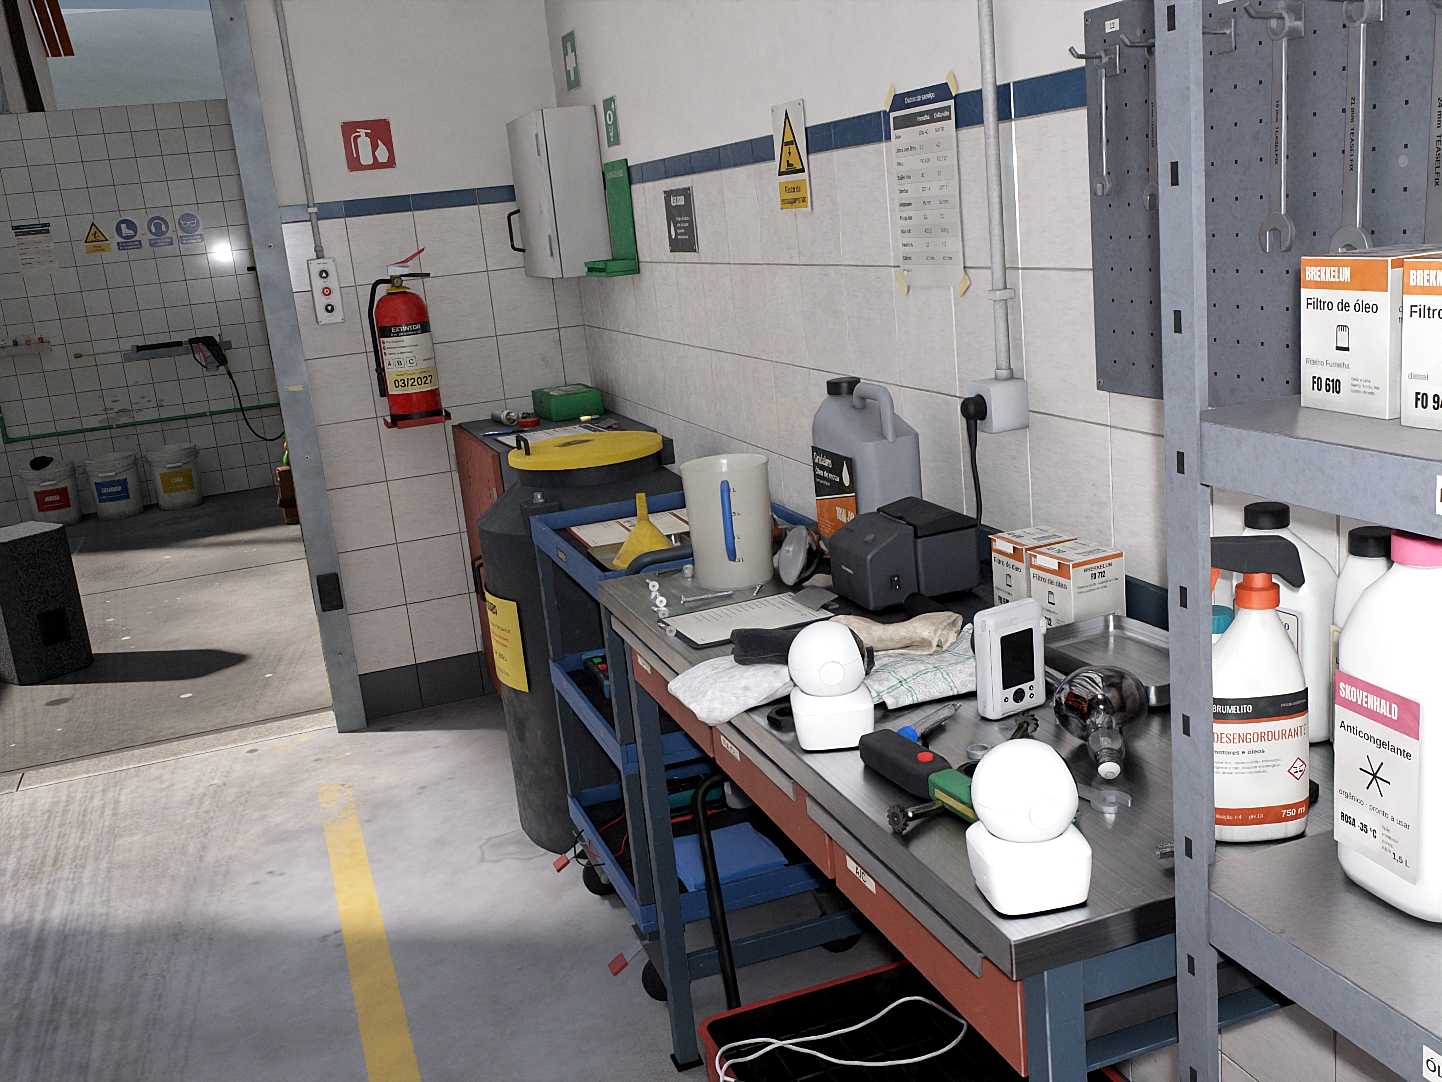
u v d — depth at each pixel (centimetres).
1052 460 194.3
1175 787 106.4
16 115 813.7
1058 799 109.8
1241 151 145.8
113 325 852.3
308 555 420.3
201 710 469.1
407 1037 265.3
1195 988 108.5
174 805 389.8
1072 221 180.0
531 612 318.6
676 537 268.9
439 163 418.4
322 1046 265.2
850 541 200.3
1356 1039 92.4
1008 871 110.4
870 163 231.9
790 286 274.0
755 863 267.3
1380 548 125.9
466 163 421.0
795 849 281.5
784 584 215.0
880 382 243.1
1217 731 117.9
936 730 151.7
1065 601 174.9
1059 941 109.8
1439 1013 87.7
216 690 489.0
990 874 111.7
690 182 320.3
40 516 826.5
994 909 113.4
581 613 314.6
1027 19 181.8
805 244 263.4
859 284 243.9
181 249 856.8
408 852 344.9
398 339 407.6
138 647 554.0
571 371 444.0
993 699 151.8
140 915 326.1
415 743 418.4
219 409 881.9
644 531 254.2
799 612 198.7
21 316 834.7
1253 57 141.9
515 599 320.5
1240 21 142.7
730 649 186.4
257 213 397.2
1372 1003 90.3
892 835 128.2
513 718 334.3
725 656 176.0
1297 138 138.1
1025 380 197.3
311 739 430.8
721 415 327.8
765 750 158.7
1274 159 138.3
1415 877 96.5
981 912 113.2
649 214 354.8
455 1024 268.0
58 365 846.5
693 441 352.4
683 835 292.9
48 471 819.9
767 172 275.2
